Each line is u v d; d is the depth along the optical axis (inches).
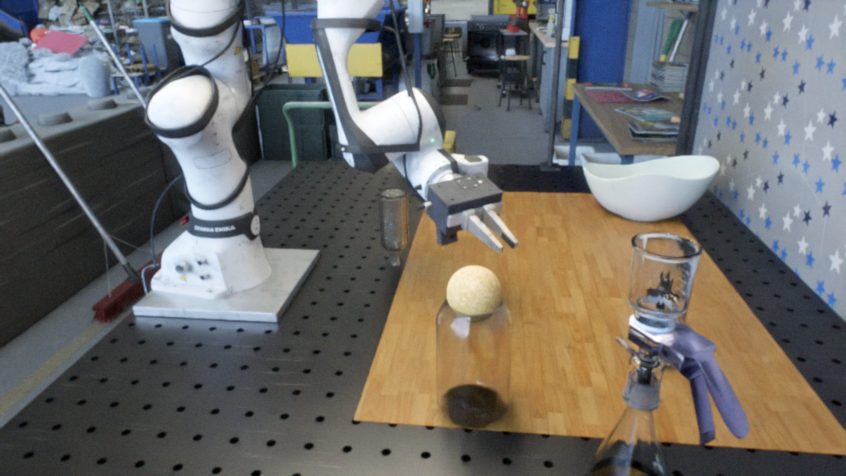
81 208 118.41
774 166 49.43
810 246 43.48
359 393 32.94
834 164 40.75
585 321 39.46
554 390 32.80
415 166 39.91
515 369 34.66
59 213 112.40
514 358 35.69
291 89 212.25
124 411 31.89
